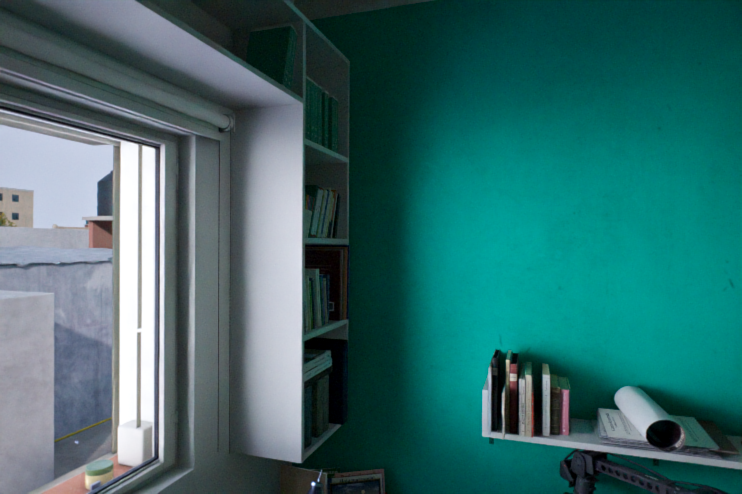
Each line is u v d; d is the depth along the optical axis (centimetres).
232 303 168.2
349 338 203.4
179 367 152.4
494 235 184.6
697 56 163.5
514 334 182.3
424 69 193.2
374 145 199.9
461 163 188.6
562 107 177.0
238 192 167.4
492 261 184.8
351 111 203.1
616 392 167.0
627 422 159.0
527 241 180.8
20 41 92.9
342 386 188.8
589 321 174.1
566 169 176.5
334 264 193.2
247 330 166.3
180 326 152.3
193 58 121.0
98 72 109.5
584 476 155.7
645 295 168.4
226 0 146.8
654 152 167.5
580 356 175.0
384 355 198.5
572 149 175.9
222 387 164.3
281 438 162.1
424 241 193.2
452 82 189.7
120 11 96.6
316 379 174.8
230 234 156.8
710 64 162.3
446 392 190.4
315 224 176.1
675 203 165.5
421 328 193.6
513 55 182.4
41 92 108.0
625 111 170.4
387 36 198.1
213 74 132.5
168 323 146.1
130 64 125.3
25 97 106.1
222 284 164.0
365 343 201.1
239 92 148.1
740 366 159.6
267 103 159.6
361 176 201.7
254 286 165.4
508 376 162.5
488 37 185.3
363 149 201.4
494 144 184.6
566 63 176.5
